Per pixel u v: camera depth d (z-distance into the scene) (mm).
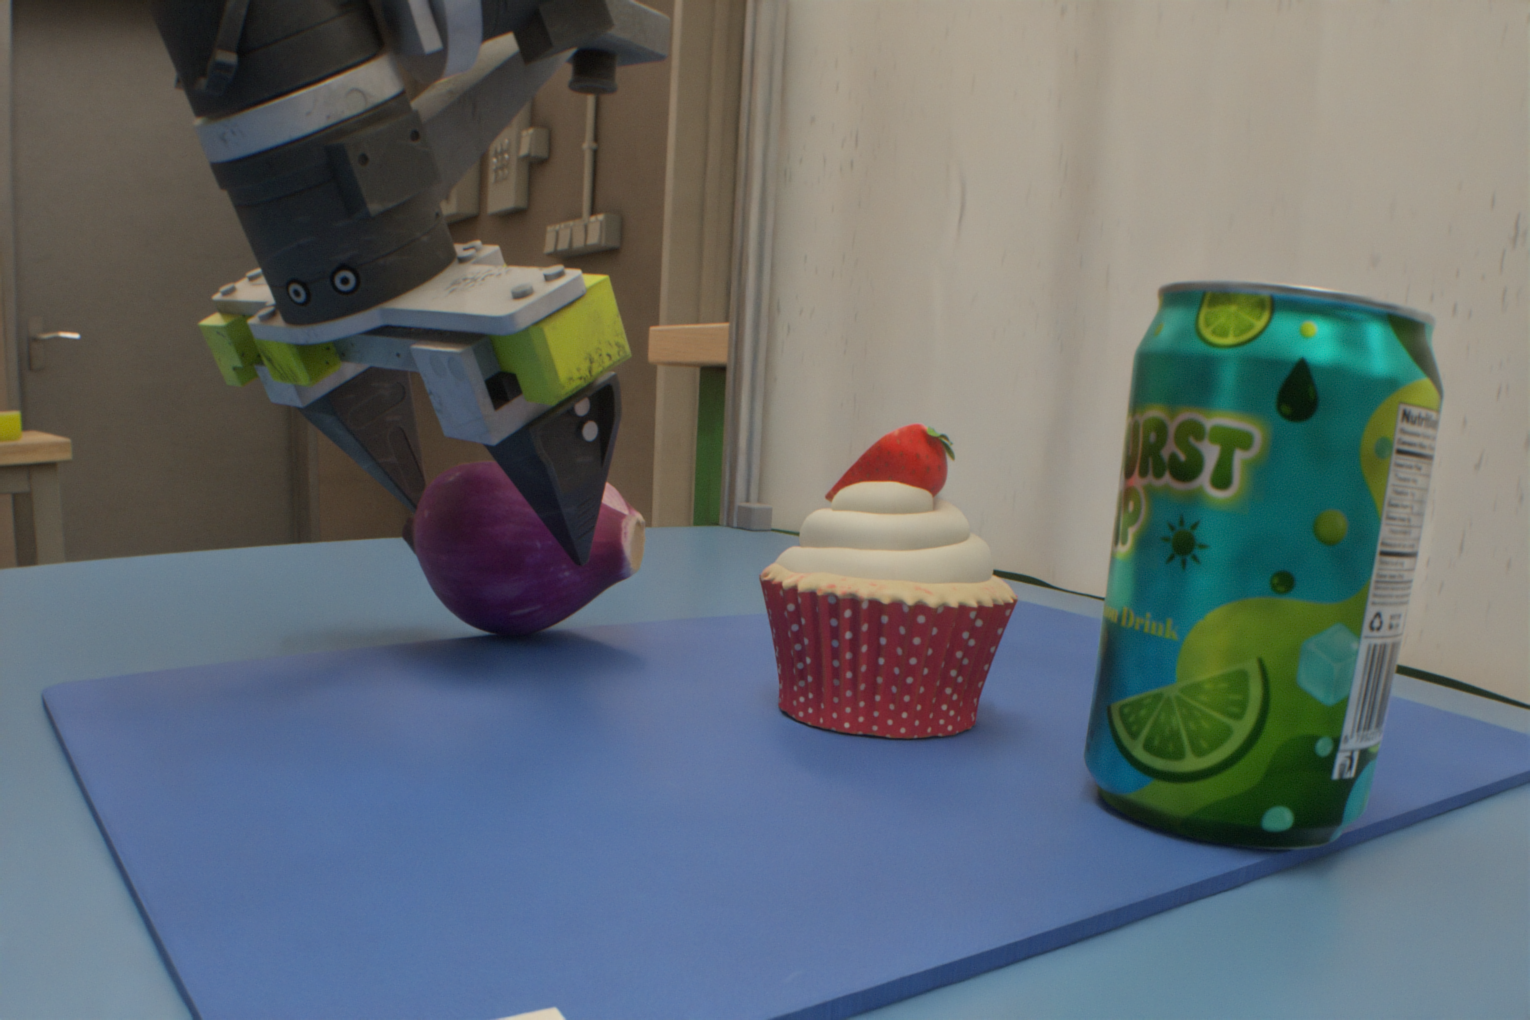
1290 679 230
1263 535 222
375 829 229
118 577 546
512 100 324
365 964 176
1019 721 339
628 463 2590
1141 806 256
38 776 262
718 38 2181
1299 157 484
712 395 1102
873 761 291
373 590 520
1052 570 663
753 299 778
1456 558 492
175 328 3209
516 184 2718
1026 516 688
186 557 614
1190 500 228
